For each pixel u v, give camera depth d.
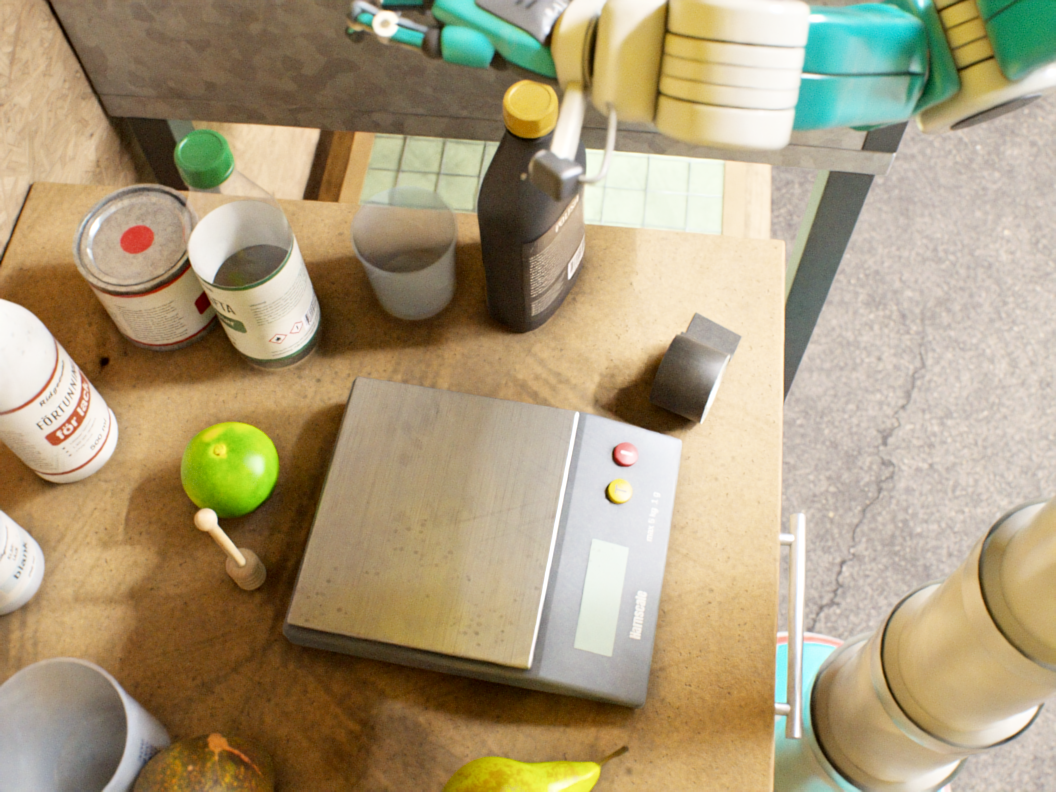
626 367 0.779
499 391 0.773
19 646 0.697
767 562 0.713
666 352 0.726
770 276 0.811
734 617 0.697
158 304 0.742
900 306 1.843
